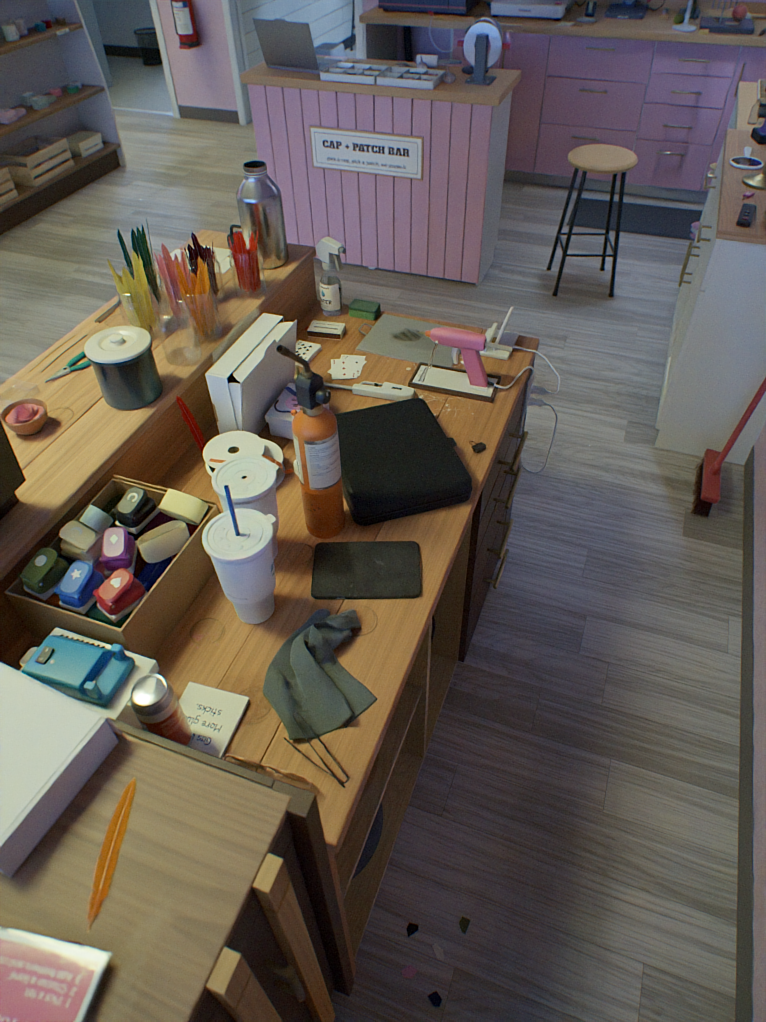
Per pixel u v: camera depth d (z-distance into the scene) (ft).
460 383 5.627
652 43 13.093
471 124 10.612
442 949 5.192
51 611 3.670
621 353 10.801
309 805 2.772
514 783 6.076
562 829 5.797
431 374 5.724
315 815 2.873
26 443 4.400
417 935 5.269
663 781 6.067
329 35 23.445
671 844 5.699
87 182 16.082
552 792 6.015
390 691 3.710
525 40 13.765
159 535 3.921
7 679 2.979
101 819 2.744
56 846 2.675
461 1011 4.932
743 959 4.983
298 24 10.633
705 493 8.063
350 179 11.853
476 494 4.767
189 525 4.146
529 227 14.087
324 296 6.320
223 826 2.717
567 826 5.813
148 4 23.168
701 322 7.915
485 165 10.935
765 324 7.684
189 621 4.054
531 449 9.226
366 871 5.287
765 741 5.666
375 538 4.498
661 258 13.031
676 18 13.111
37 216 14.894
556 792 6.015
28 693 2.929
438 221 11.805
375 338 6.152
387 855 5.365
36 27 14.297
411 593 4.134
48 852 2.660
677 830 5.775
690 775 6.100
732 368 8.146
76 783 2.791
